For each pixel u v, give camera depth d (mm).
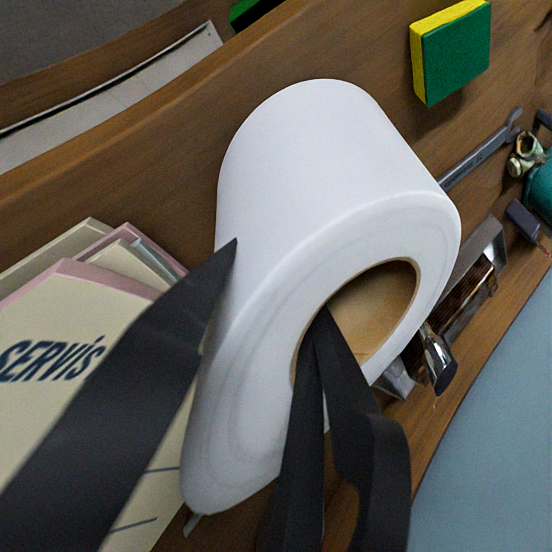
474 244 414
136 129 144
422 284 166
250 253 109
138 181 151
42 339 134
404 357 369
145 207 156
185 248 177
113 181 144
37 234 137
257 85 179
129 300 148
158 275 158
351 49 214
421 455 401
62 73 597
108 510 52
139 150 147
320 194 121
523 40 348
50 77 591
